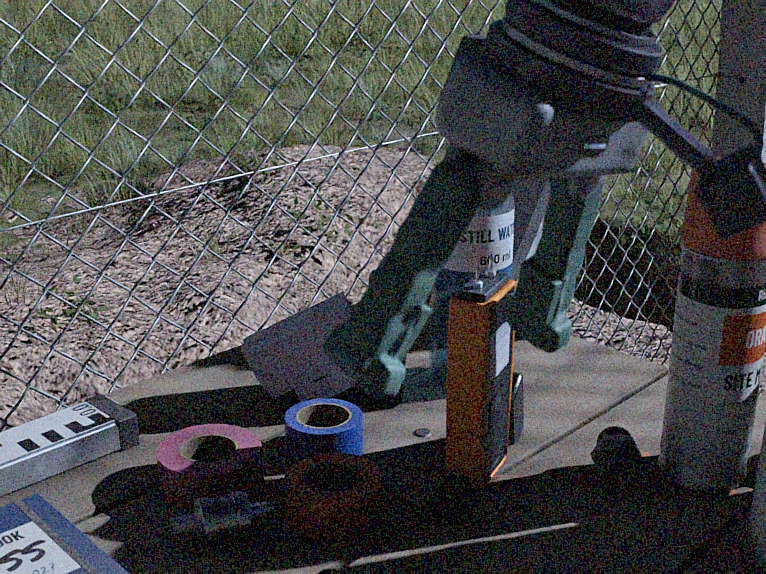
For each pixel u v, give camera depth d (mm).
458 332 673
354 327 405
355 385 874
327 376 826
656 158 4862
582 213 450
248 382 879
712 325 661
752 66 2045
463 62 382
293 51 8391
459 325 671
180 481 685
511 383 731
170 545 651
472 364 675
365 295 405
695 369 677
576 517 679
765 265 646
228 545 652
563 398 848
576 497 703
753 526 618
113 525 671
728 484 701
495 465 728
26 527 617
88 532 662
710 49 9227
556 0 371
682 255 677
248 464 694
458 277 821
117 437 759
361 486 667
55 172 4709
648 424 802
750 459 746
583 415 819
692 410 687
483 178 384
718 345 663
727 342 661
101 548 646
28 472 709
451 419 696
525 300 487
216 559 637
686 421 692
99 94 6538
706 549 650
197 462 695
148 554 641
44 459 717
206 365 912
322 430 739
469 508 692
